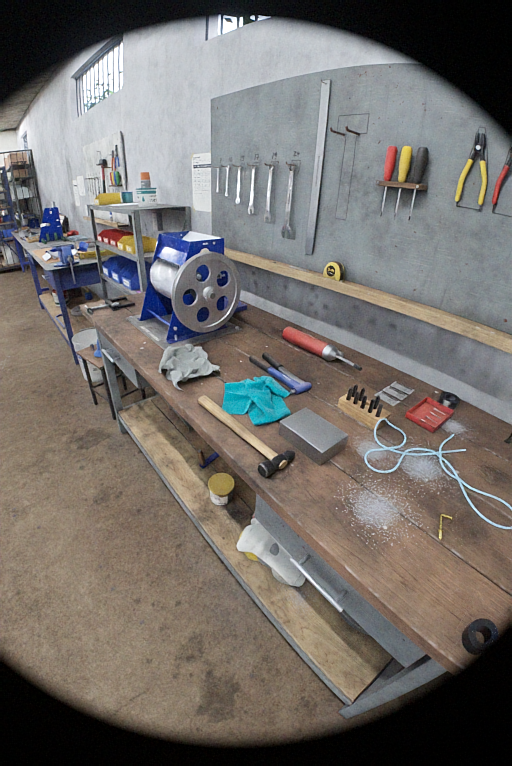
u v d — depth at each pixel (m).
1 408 2.274
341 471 0.729
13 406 2.300
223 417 0.847
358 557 0.554
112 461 1.886
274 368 1.120
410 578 0.516
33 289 4.823
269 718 0.895
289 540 0.765
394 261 1.001
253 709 0.923
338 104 0.942
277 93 1.098
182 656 1.069
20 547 1.387
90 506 1.614
